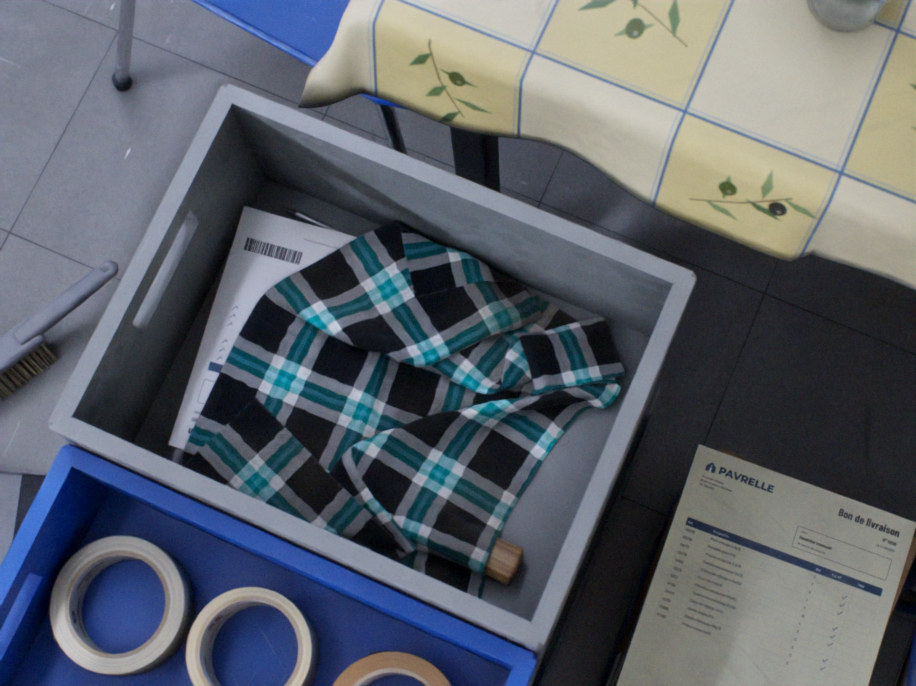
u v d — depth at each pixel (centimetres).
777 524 134.3
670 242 181.2
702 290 179.5
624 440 106.2
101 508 121.8
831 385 176.0
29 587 115.3
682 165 107.6
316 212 128.0
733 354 177.3
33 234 183.9
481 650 107.6
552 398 120.3
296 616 114.4
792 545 133.7
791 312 178.4
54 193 185.2
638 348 124.0
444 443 121.4
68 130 187.4
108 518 121.6
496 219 112.7
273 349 121.3
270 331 121.6
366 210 125.2
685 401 176.0
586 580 156.1
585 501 105.1
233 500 105.9
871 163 104.4
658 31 107.6
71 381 108.5
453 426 121.1
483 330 121.5
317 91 116.7
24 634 116.7
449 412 120.8
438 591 103.8
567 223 110.5
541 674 154.9
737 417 175.3
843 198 104.1
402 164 112.1
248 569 120.2
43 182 185.6
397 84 114.7
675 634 132.1
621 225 181.9
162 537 121.1
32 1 192.2
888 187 104.0
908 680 134.1
